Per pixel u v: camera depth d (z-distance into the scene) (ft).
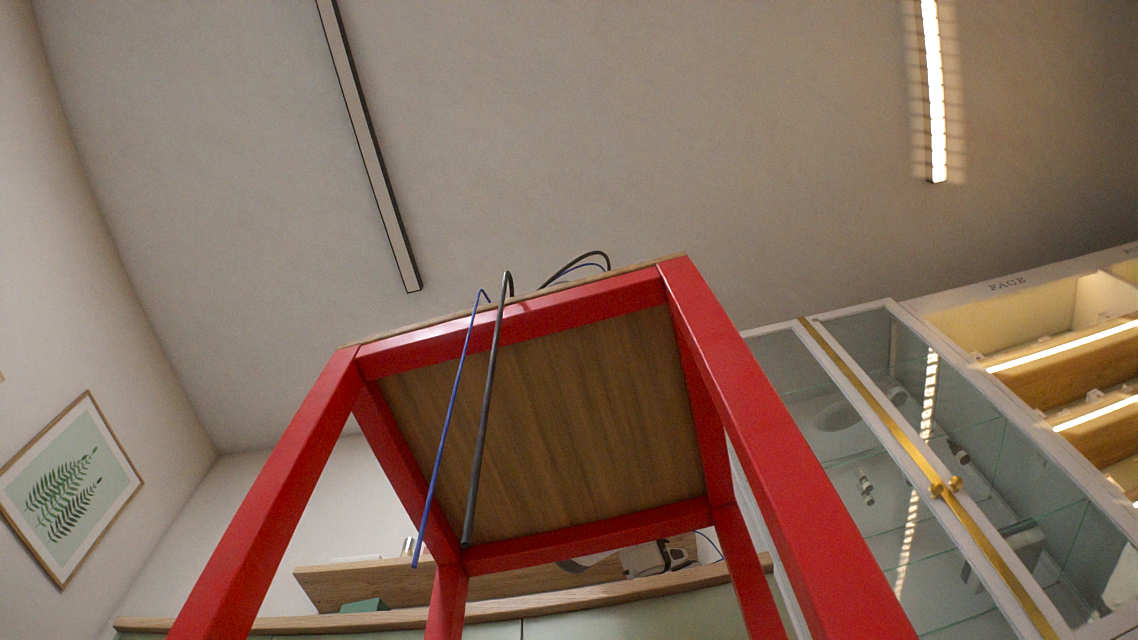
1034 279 6.050
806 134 7.020
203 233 7.589
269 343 8.274
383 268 7.798
